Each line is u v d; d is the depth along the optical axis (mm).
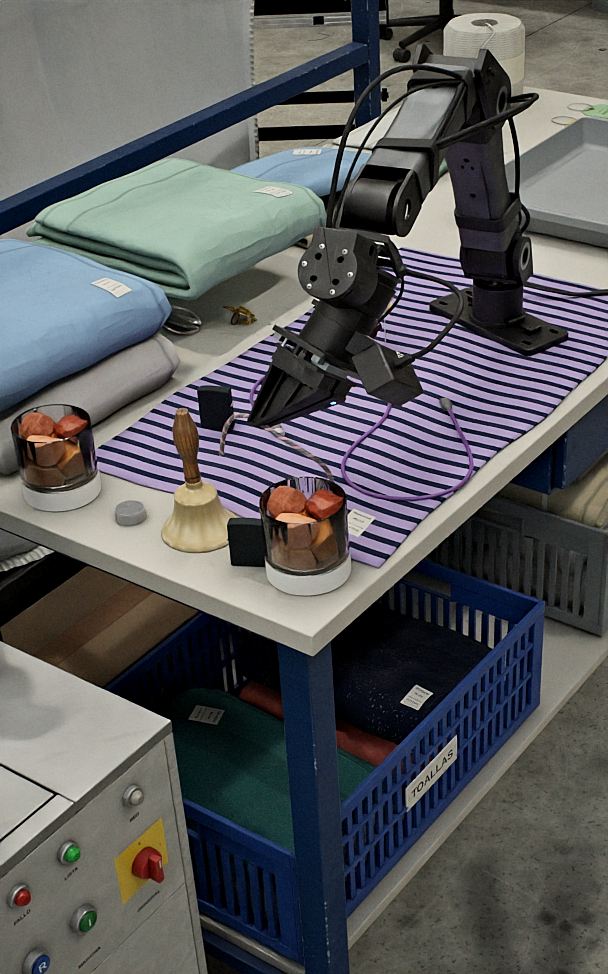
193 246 1873
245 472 1691
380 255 1517
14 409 1710
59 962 1470
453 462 1688
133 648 2147
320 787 1630
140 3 2755
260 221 1954
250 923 1926
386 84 5538
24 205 2365
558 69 5595
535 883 2298
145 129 2821
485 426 1750
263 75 5692
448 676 2136
